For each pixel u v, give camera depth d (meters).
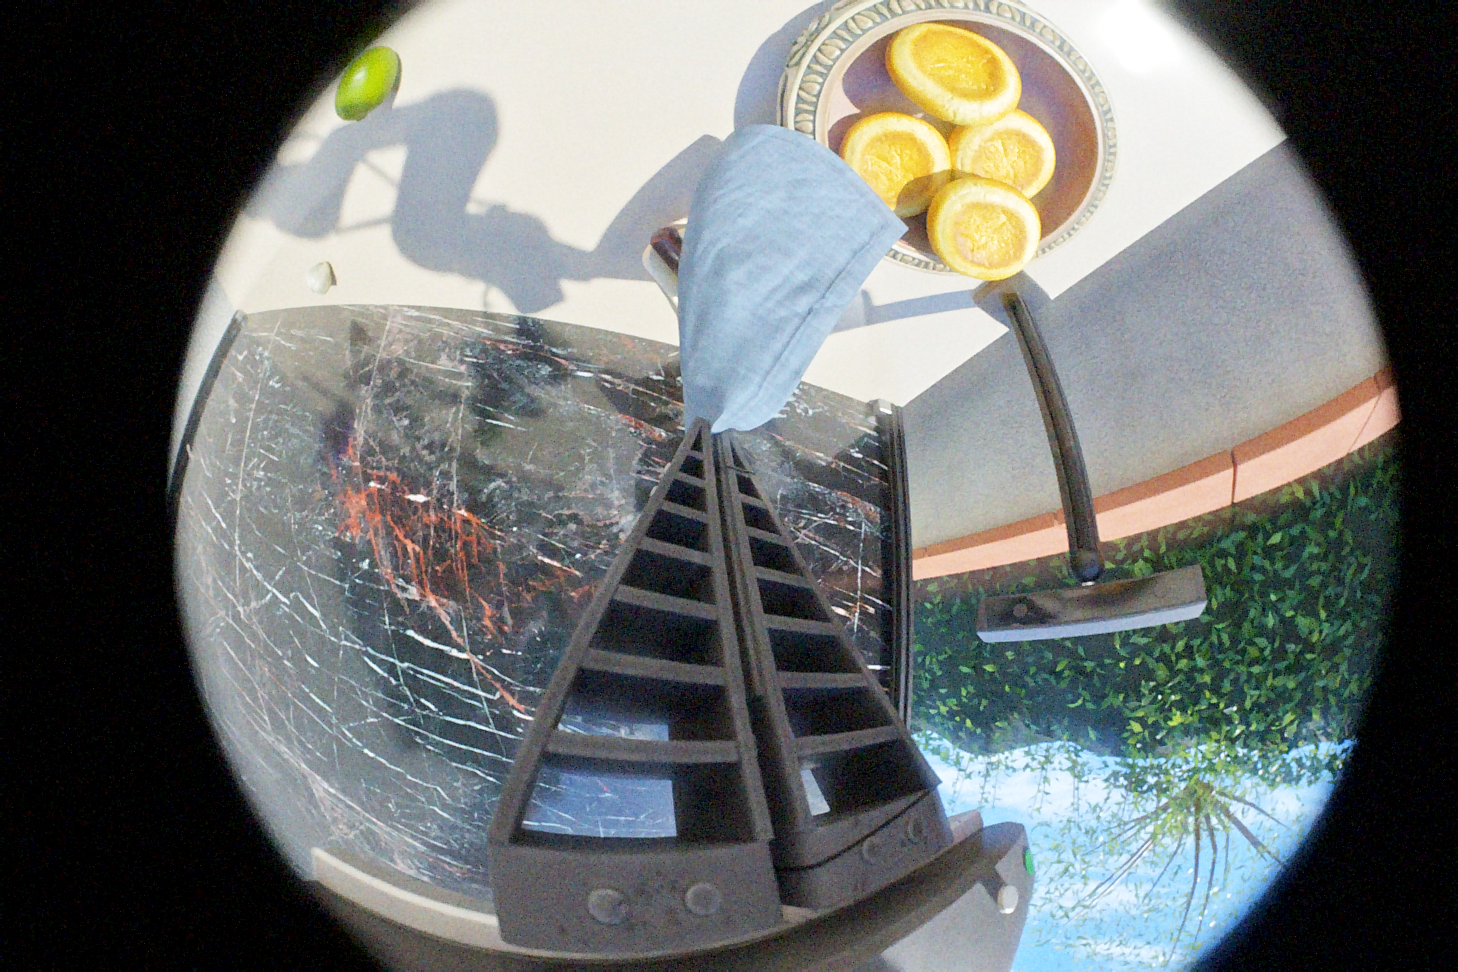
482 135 0.115
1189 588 0.130
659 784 0.260
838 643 0.069
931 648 1.684
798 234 0.122
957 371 0.774
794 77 0.102
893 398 0.479
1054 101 0.091
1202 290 0.245
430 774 0.163
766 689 0.051
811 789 0.314
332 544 0.169
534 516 0.285
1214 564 0.579
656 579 0.064
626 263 0.278
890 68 0.094
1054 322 0.532
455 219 0.178
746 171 0.123
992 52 0.067
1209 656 0.538
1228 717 0.425
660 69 0.112
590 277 0.288
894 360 0.405
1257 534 0.434
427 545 0.229
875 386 0.457
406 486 0.228
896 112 0.128
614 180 0.194
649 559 0.060
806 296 0.119
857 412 0.480
